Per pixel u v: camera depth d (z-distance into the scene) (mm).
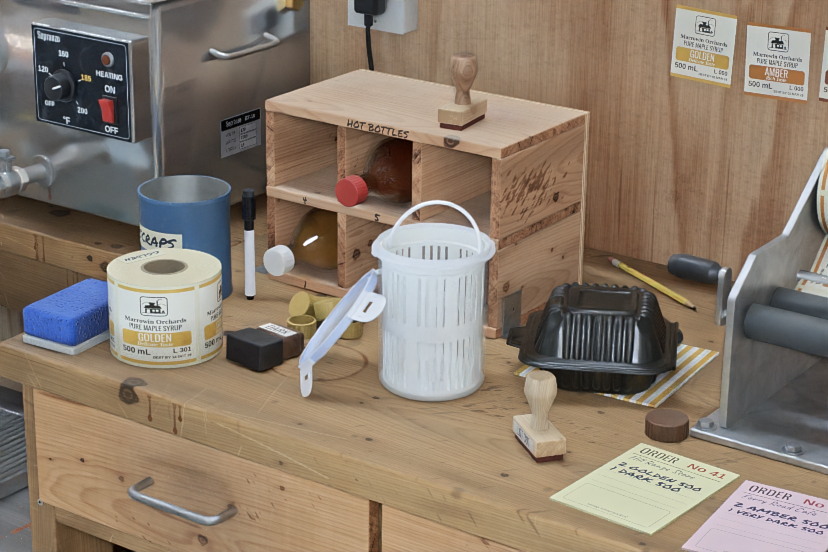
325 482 1827
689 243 2274
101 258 2326
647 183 2284
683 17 2196
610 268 2283
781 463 1798
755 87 2169
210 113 2312
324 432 1850
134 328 1979
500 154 2001
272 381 1962
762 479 1767
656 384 1959
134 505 2010
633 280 2247
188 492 1958
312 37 2513
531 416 1810
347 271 2168
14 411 2516
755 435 1834
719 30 2175
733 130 2200
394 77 2262
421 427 1863
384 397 1928
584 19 2272
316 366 1999
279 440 1847
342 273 2169
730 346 1814
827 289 1884
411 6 2390
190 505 1961
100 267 2332
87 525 2090
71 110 2266
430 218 2096
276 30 2382
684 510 1703
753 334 1817
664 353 1932
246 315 2130
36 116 2302
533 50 2324
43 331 2029
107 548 2205
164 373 1977
